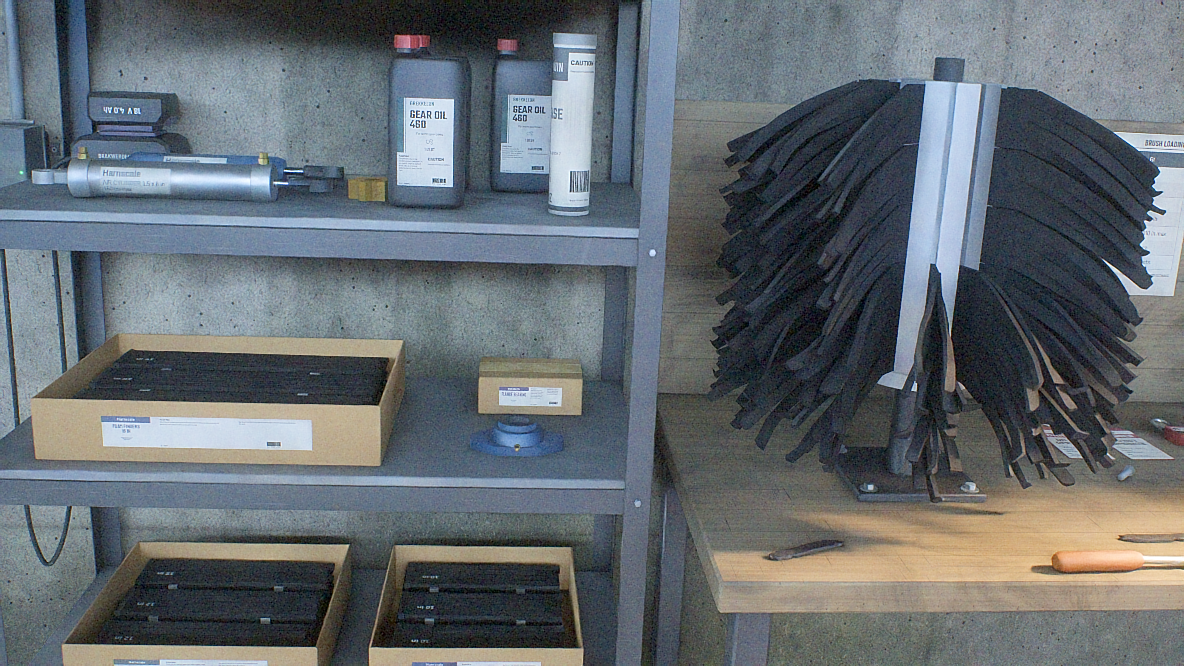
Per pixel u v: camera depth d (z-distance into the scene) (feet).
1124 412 6.317
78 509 6.317
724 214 6.039
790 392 4.833
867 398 6.365
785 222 4.530
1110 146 4.371
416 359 6.243
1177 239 6.263
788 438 5.656
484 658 5.155
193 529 6.399
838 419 4.389
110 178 4.677
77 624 5.158
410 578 5.897
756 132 5.011
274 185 4.803
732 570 4.206
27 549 6.355
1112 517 4.842
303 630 5.353
